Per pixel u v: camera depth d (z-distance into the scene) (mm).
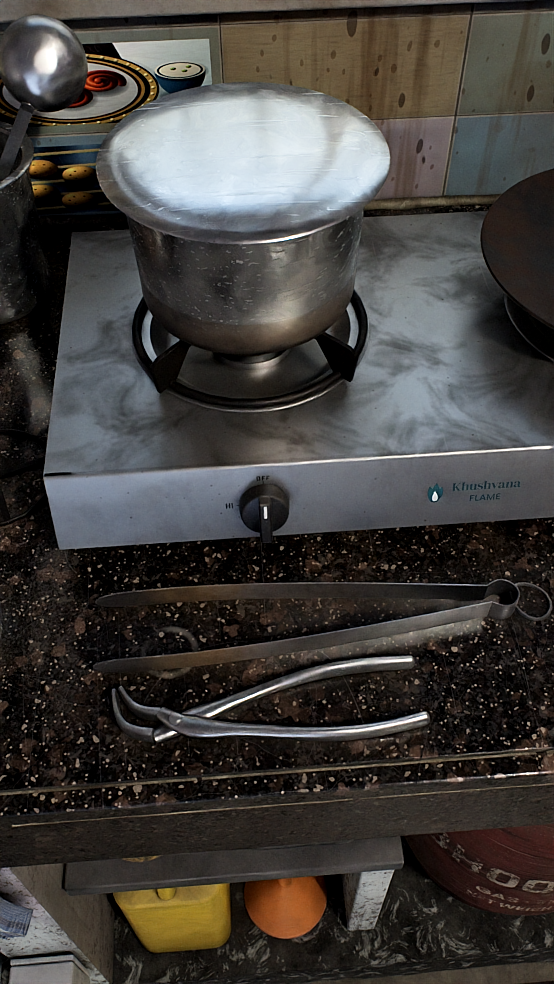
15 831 586
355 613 650
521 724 595
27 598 660
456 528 698
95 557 683
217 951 1177
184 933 1095
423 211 968
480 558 680
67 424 646
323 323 632
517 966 1270
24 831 588
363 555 682
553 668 620
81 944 986
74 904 965
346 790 573
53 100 706
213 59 836
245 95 634
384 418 647
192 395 655
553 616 647
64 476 616
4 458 748
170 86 853
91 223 958
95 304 731
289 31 822
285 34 823
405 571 673
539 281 675
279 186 558
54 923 877
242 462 622
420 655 628
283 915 1170
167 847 638
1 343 839
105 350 696
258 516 628
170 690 612
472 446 629
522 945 1178
